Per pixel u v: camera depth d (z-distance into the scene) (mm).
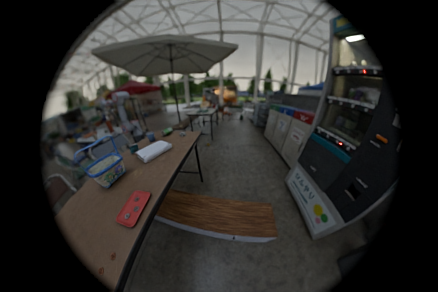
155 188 364
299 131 1155
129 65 1877
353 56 283
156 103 7093
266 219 591
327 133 566
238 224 577
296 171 905
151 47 1683
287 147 1442
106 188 320
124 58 1433
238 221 595
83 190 268
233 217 622
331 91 502
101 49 663
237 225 571
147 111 7274
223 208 686
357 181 297
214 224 580
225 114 5284
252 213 641
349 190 360
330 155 643
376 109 181
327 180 623
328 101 525
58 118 1848
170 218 596
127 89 4225
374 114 198
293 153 1283
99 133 1143
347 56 308
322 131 616
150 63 2511
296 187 873
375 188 181
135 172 438
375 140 206
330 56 372
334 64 387
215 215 637
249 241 620
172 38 1126
